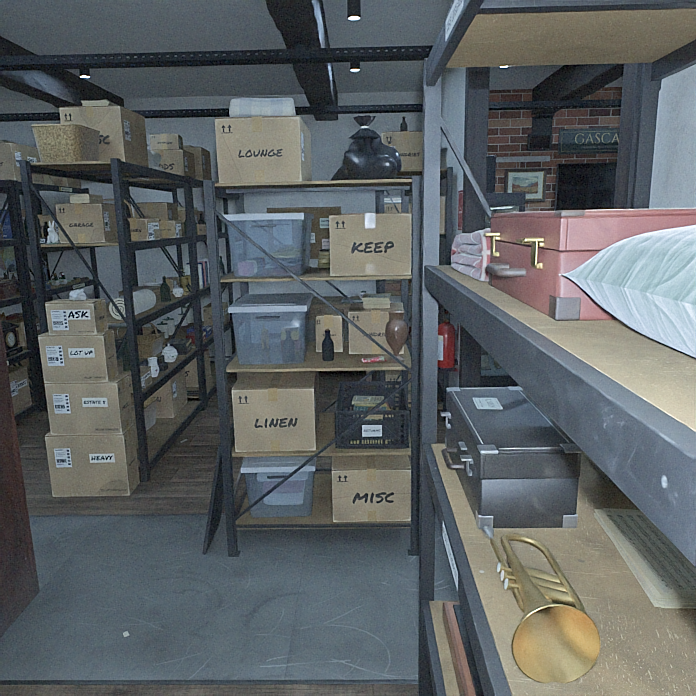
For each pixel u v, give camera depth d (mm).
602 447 433
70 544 3323
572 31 1217
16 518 2717
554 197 6720
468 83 4150
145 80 5763
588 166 6571
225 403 2989
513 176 6648
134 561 3144
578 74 5119
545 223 763
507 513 1225
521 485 1211
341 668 2369
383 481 3182
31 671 2384
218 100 6569
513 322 720
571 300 721
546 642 870
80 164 3761
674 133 1505
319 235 6826
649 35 1254
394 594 2827
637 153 1533
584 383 466
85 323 3689
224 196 3094
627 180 1592
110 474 3877
